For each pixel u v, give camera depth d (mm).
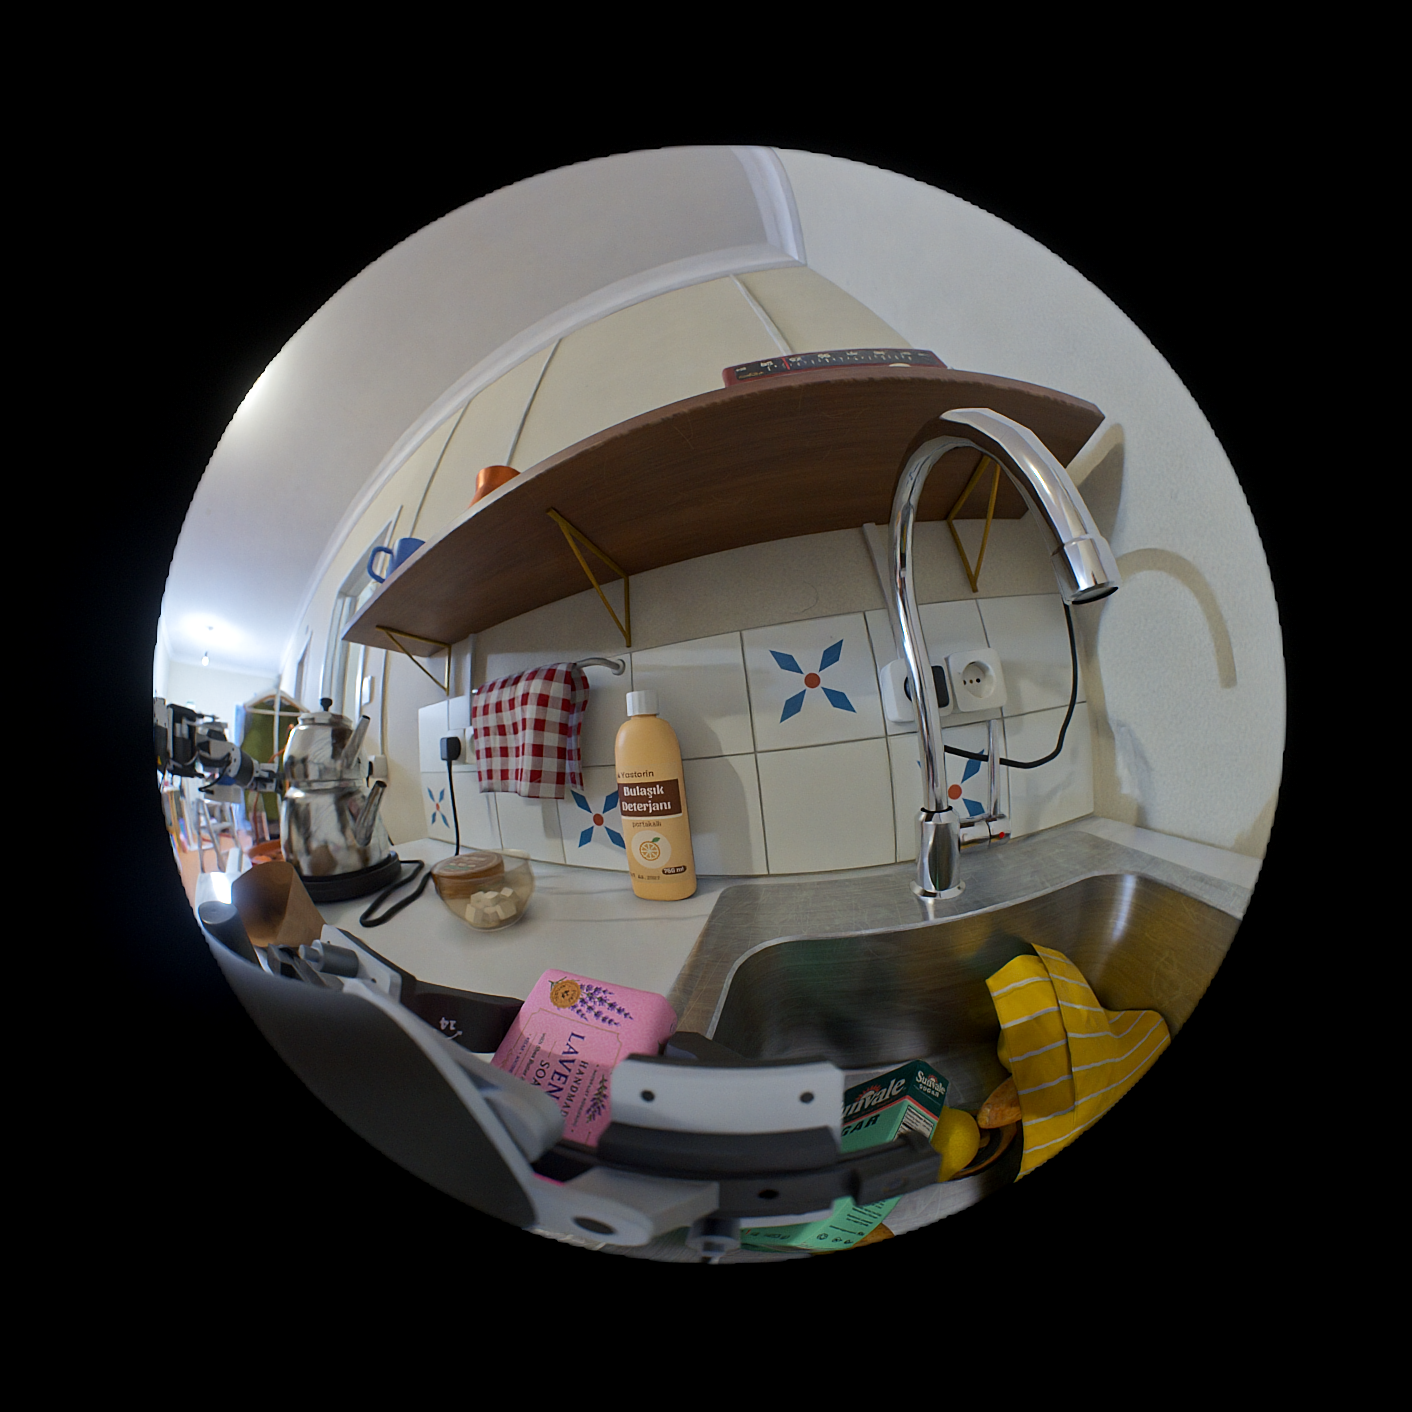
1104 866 141
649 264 453
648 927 249
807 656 350
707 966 186
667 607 404
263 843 232
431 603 361
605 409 499
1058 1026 68
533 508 252
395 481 913
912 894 231
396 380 516
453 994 60
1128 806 184
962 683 272
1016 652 285
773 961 206
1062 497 61
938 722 237
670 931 241
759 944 208
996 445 79
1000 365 192
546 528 286
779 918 243
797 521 334
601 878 367
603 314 611
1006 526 296
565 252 309
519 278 356
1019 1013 100
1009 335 136
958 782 294
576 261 367
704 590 394
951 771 297
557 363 616
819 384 158
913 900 223
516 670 467
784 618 365
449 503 631
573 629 442
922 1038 159
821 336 392
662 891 300
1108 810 218
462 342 531
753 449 225
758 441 216
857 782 323
